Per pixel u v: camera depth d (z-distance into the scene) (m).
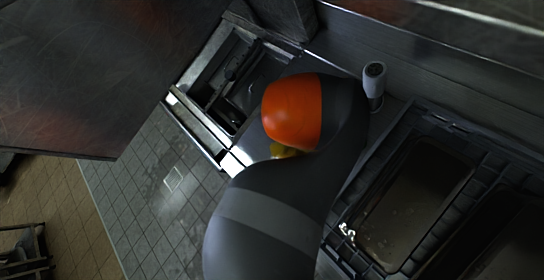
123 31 0.392
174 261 1.871
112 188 2.442
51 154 0.421
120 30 0.387
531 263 0.388
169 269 1.871
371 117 0.689
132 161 2.422
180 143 2.197
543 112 0.503
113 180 2.470
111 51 0.396
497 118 0.552
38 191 3.064
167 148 2.253
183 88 1.207
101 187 2.525
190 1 0.444
